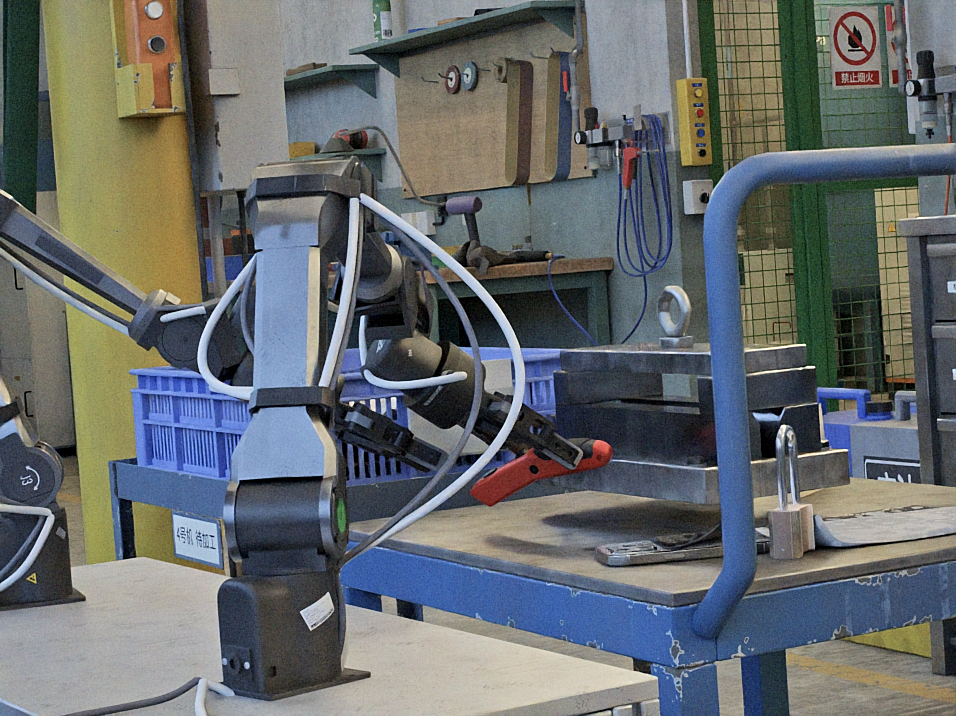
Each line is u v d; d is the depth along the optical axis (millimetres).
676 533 2043
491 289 6644
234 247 8602
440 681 1571
